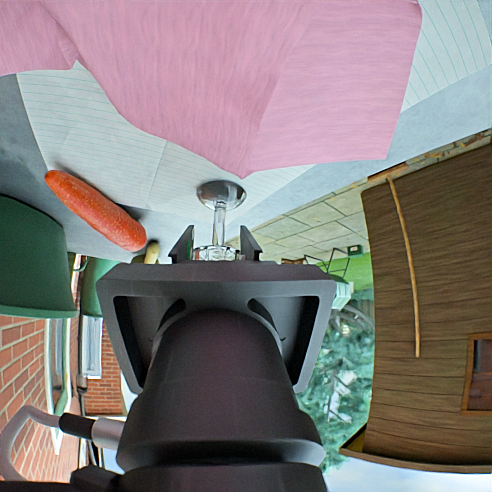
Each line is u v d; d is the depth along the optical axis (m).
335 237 2.673
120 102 0.075
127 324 0.090
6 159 0.110
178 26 0.052
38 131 0.095
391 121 0.092
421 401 0.878
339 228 2.371
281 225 2.400
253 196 0.200
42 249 0.206
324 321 0.089
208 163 0.153
